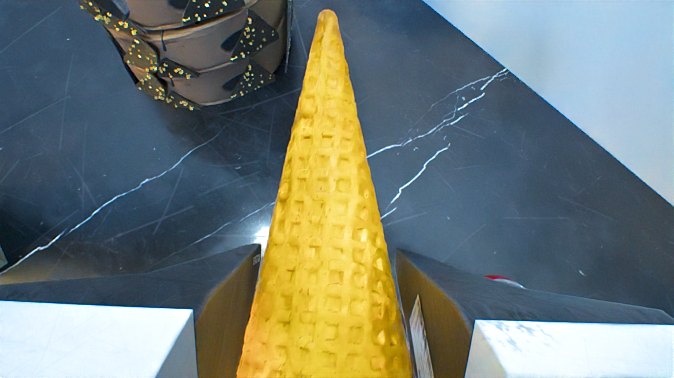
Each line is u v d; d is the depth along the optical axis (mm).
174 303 62
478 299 69
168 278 74
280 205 114
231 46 459
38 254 446
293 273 104
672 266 449
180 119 524
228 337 80
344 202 108
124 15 125
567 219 472
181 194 479
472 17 562
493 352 51
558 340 54
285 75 556
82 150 503
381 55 574
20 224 461
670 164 453
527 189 488
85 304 61
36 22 594
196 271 81
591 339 54
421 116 530
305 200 108
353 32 592
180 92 509
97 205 472
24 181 484
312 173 109
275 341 100
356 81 554
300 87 548
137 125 519
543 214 474
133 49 444
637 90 435
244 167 495
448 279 83
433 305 79
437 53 577
